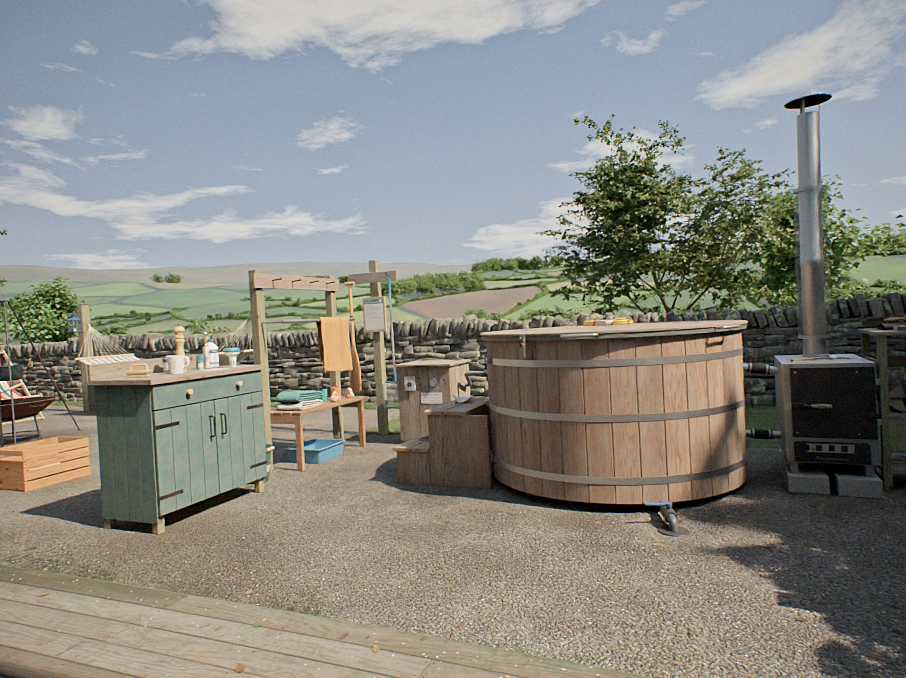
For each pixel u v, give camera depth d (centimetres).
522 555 281.8
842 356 383.7
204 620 236.6
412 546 300.2
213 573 281.6
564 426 340.6
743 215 886.1
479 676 189.5
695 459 332.8
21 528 369.1
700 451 333.8
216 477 376.2
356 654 205.7
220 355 796.8
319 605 243.0
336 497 393.0
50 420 860.8
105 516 356.7
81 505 411.1
